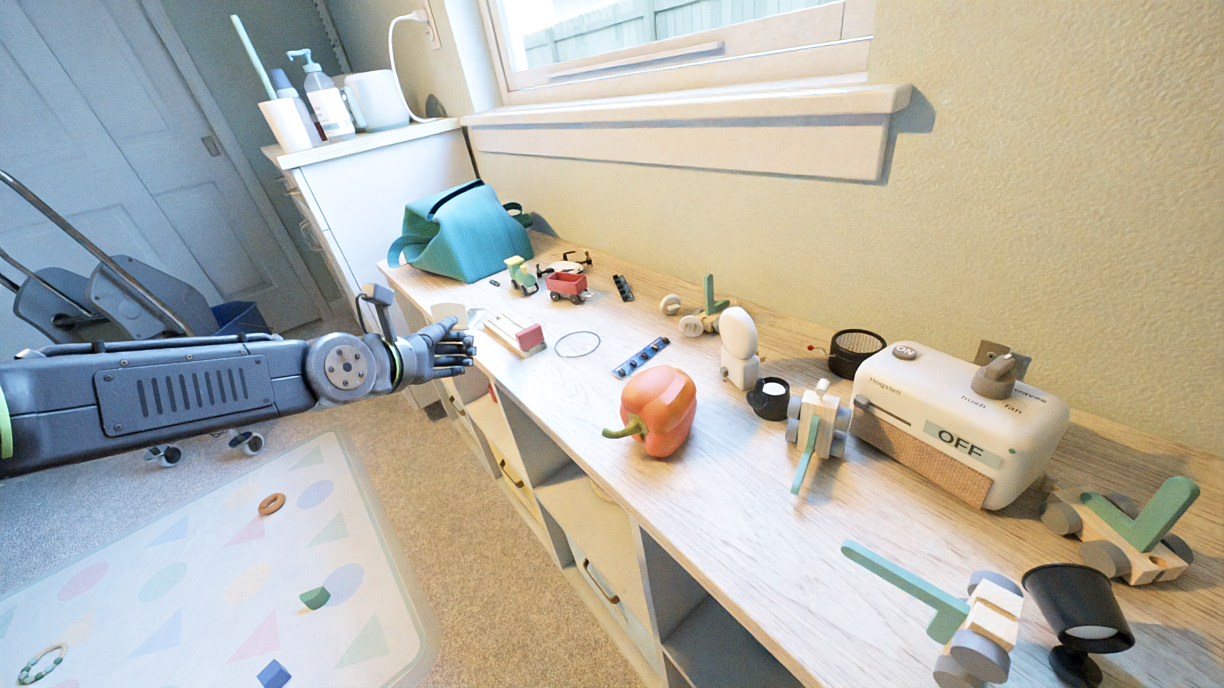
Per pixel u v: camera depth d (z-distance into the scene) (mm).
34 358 248
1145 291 355
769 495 386
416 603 991
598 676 823
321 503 1294
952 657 226
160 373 287
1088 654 262
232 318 1750
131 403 272
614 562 658
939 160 424
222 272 2157
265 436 1634
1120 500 312
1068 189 364
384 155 1156
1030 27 342
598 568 654
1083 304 387
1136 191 336
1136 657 257
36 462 236
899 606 299
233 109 1947
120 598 1131
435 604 990
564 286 743
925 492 365
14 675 1004
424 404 1469
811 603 309
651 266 854
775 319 617
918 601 299
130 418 271
